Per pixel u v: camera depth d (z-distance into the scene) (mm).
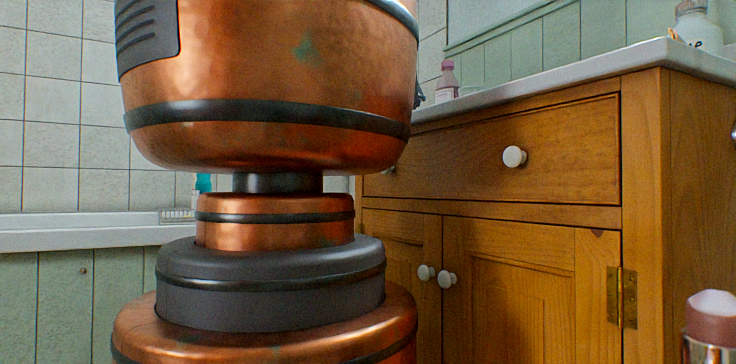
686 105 445
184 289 430
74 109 1391
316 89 402
